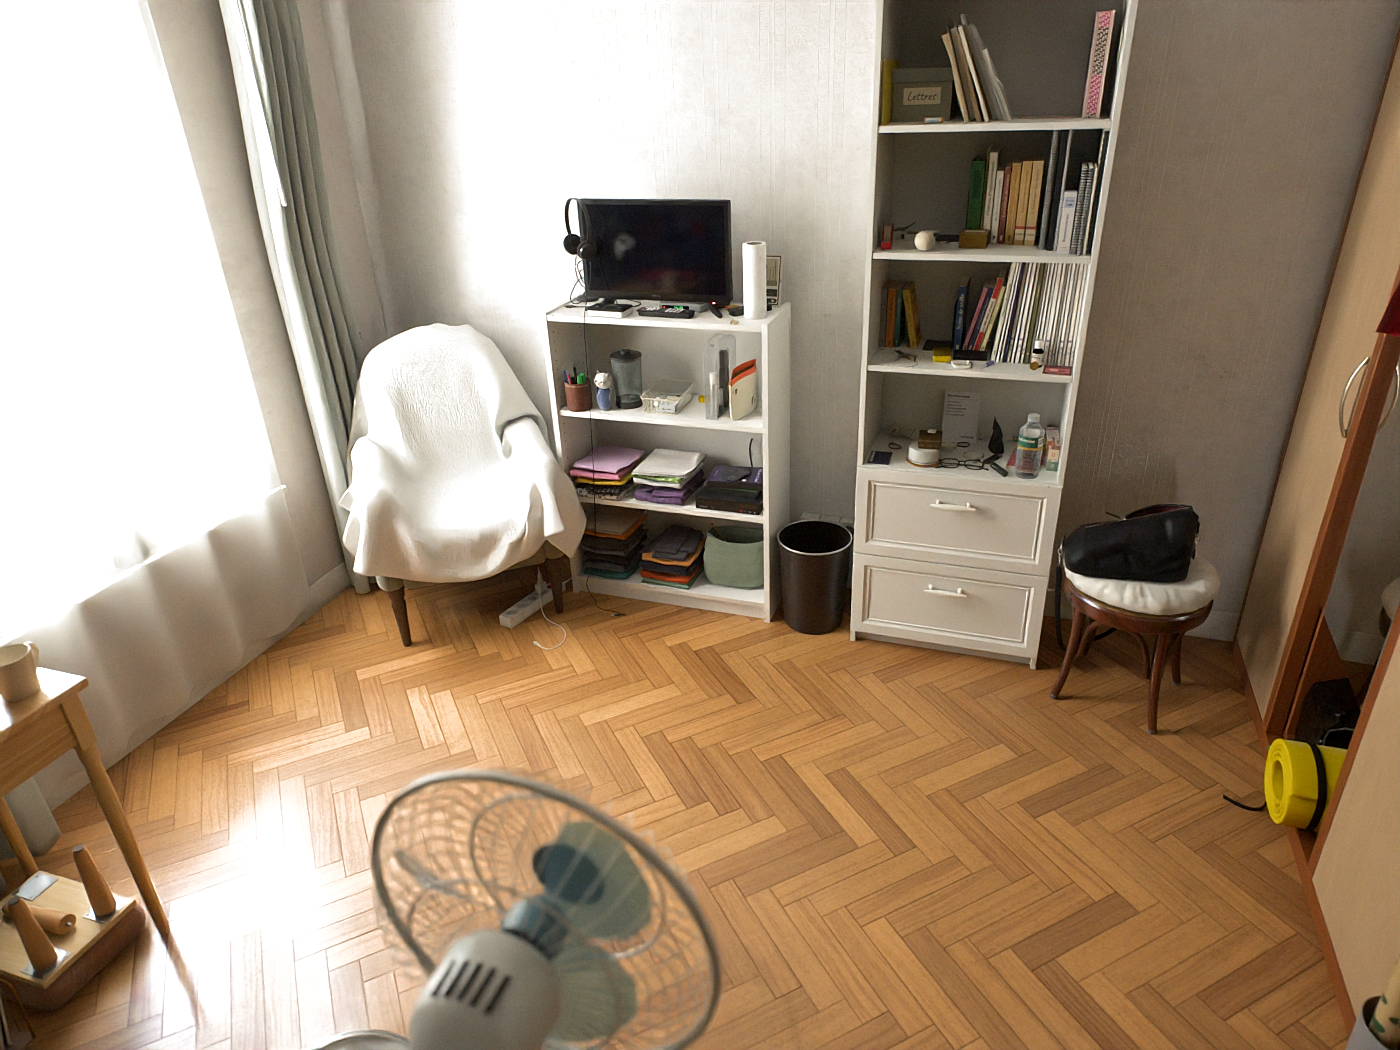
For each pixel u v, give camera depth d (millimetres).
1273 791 2210
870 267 2499
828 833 2295
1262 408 2657
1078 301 2478
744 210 2893
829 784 2449
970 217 2516
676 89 2801
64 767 2472
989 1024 1833
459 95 3035
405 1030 1866
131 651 2599
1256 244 2486
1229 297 2561
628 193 2992
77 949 1960
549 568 3181
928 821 2319
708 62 2737
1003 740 2583
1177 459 2795
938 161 2624
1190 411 2723
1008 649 2849
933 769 2487
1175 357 2672
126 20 2396
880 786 2436
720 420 2937
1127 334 2687
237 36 2625
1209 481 2792
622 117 2891
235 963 2024
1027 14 2404
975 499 2678
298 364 3081
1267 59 2307
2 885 2204
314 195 2927
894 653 2977
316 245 2999
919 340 2791
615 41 2798
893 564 2851
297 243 2917
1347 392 2191
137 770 2605
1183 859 2186
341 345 3163
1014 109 2507
